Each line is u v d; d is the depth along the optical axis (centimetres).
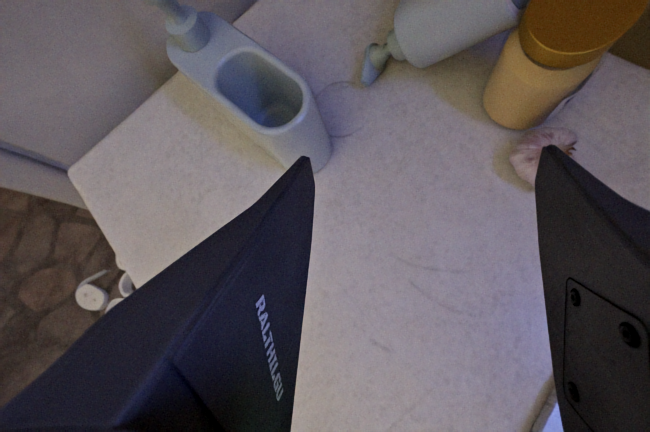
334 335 32.4
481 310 30.6
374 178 35.4
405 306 31.8
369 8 40.5
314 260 34.5
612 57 33.9
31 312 138.5
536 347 29.1
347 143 36.9
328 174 36.4
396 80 37.6
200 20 29.6
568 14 24.2
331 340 32.3
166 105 42.7
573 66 24.7
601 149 31.9
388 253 33.3
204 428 6.1
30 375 131.7
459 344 30.3
